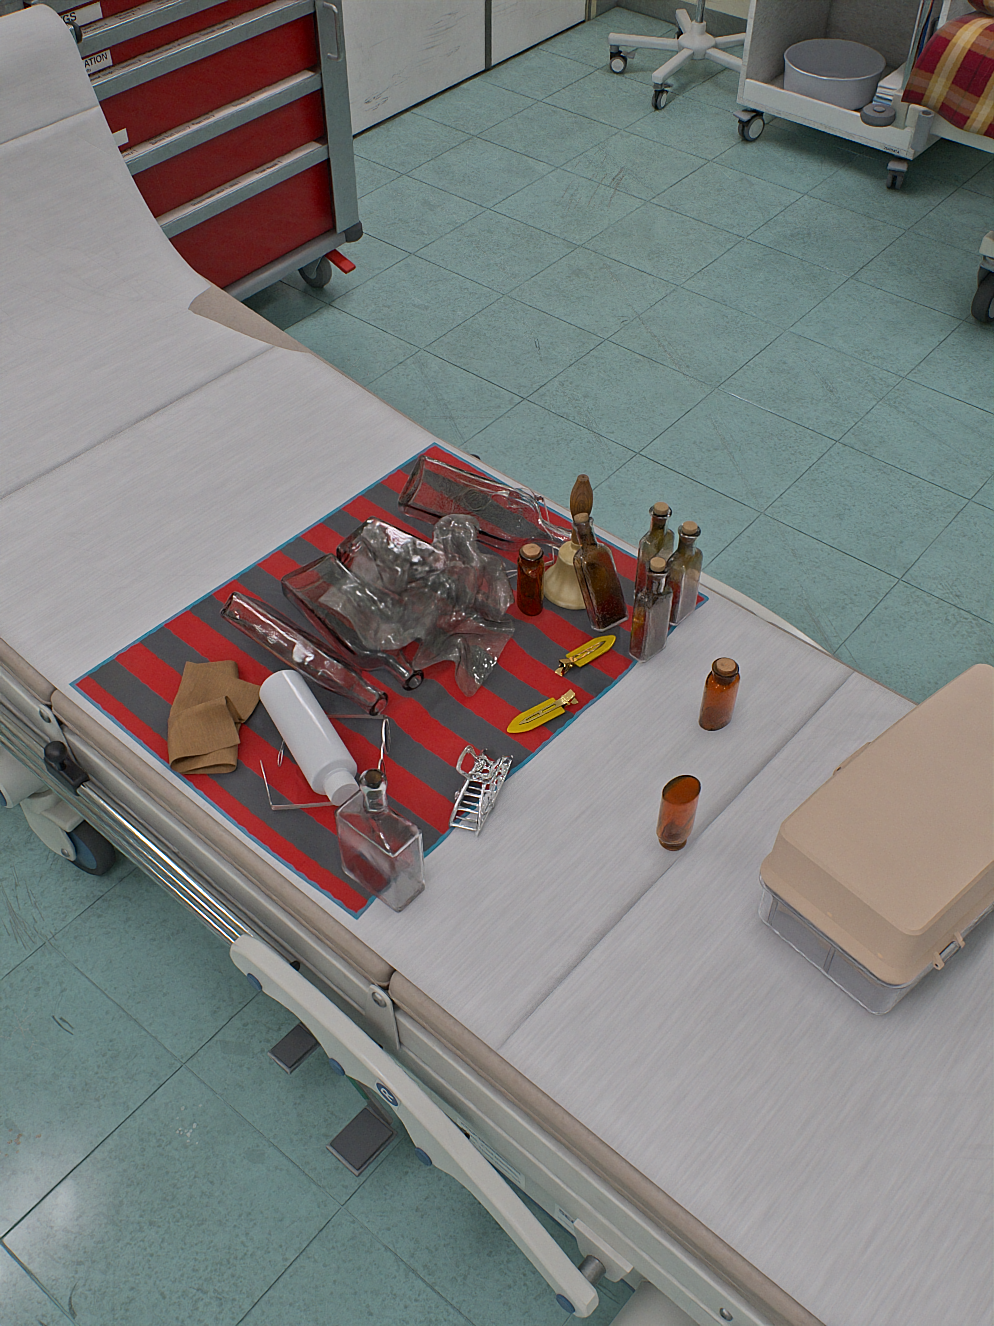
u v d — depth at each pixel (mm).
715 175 3479
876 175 3480
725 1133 1076
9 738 1511
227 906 1319
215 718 1340
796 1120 1084
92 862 1901
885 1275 1000
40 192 1787
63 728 1448
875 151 3577
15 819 2020
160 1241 1585
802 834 1107
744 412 2750
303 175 2793
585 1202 1145
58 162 1798
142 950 1862
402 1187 1631
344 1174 1642
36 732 1518
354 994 1258
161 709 1392
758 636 1471
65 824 1835
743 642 1464
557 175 3477
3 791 1754
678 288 3088
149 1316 1527
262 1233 1592
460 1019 1146
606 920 1216
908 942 1050
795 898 1131
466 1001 1158
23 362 1741
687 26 3902
